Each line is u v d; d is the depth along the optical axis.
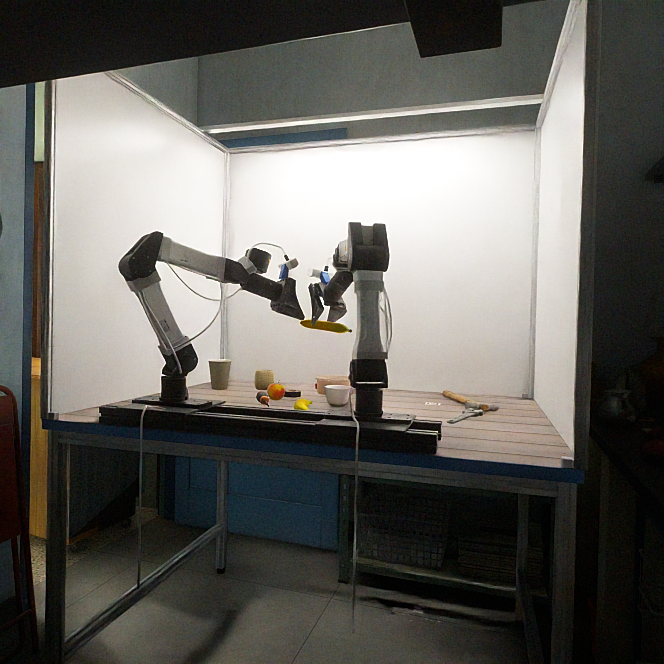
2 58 0.253
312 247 2.119
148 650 1.687
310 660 1.656
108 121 1.526
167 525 2.700
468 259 1.944
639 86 2.152
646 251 2.148
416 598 2.041
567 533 0.986
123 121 1.590
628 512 1.477
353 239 1.194
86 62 0.255
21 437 1.832
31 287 1.855
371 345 1.168
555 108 1.494
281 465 1.143
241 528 2.585
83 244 1.443
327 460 1.113
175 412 1.203
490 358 1.924
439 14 0.168
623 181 2.173
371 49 2.513
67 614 1.879
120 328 1.601
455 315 1.959
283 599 2.012
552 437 1.231
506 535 2.069
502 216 1.908
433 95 2.420
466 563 2.059
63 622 1.351
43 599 1.975
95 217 1.485
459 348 1.956
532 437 1.226
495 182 1.914
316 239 2.114
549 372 1.473
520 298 1.892
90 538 2.522
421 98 2.438
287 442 1.128
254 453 1.162
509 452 1.078
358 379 1.166
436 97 2.416
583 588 2.116
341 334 2.087
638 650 1.345
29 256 1.843
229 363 1.930
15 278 1.792
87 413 1.401
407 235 2.008
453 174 1.957
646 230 2.148
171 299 1.861
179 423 1.220
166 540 2.519
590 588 2.107
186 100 2.730
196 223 2.011
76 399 1.433
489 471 1.008
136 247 1.267
